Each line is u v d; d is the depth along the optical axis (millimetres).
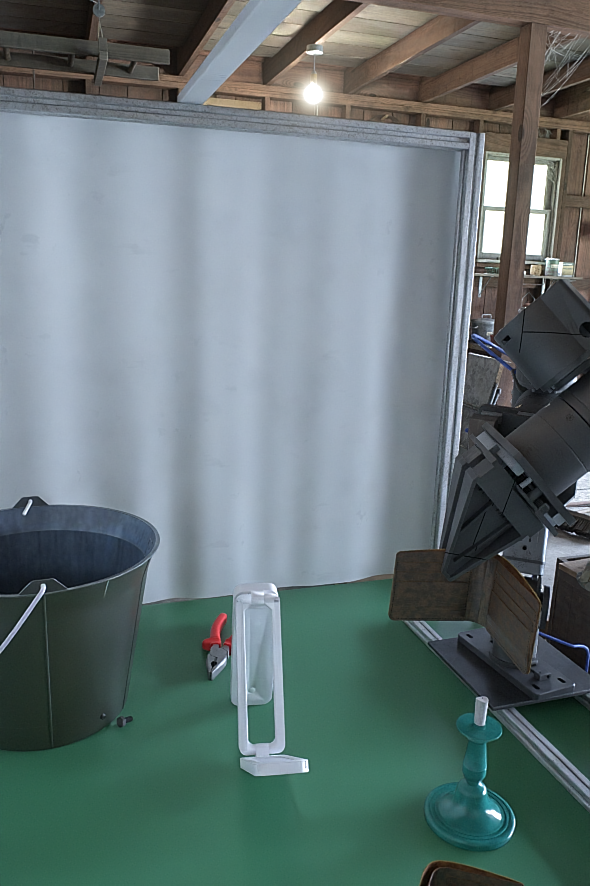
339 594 1381
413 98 5457
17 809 809
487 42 4391
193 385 1252
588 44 4344
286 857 756
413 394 1394
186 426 1269
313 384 1320
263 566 1383
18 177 1094
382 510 1442
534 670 1065
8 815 800
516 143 3343
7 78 4648
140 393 1231
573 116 5889
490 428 609
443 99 5529
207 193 1183
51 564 1107
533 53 3228
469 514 590
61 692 885
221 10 3588
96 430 1231
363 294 1308
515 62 4301
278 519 1368
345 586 1417
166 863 743
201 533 1318
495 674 1070
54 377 1180
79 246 1153
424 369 1384
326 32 3896
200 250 1201
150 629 1225
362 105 5285
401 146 1274
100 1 3500
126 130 1128
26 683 864
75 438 1221
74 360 1192
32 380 1167
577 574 2213
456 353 1352
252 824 800
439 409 1410
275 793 850
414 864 752
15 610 819
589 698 1028
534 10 3182
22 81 4678
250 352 1274
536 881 733
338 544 1412
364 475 1398
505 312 3497
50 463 1207
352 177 1251
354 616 1295
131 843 768
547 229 6027
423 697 1053
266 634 971
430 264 1337
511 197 3402
